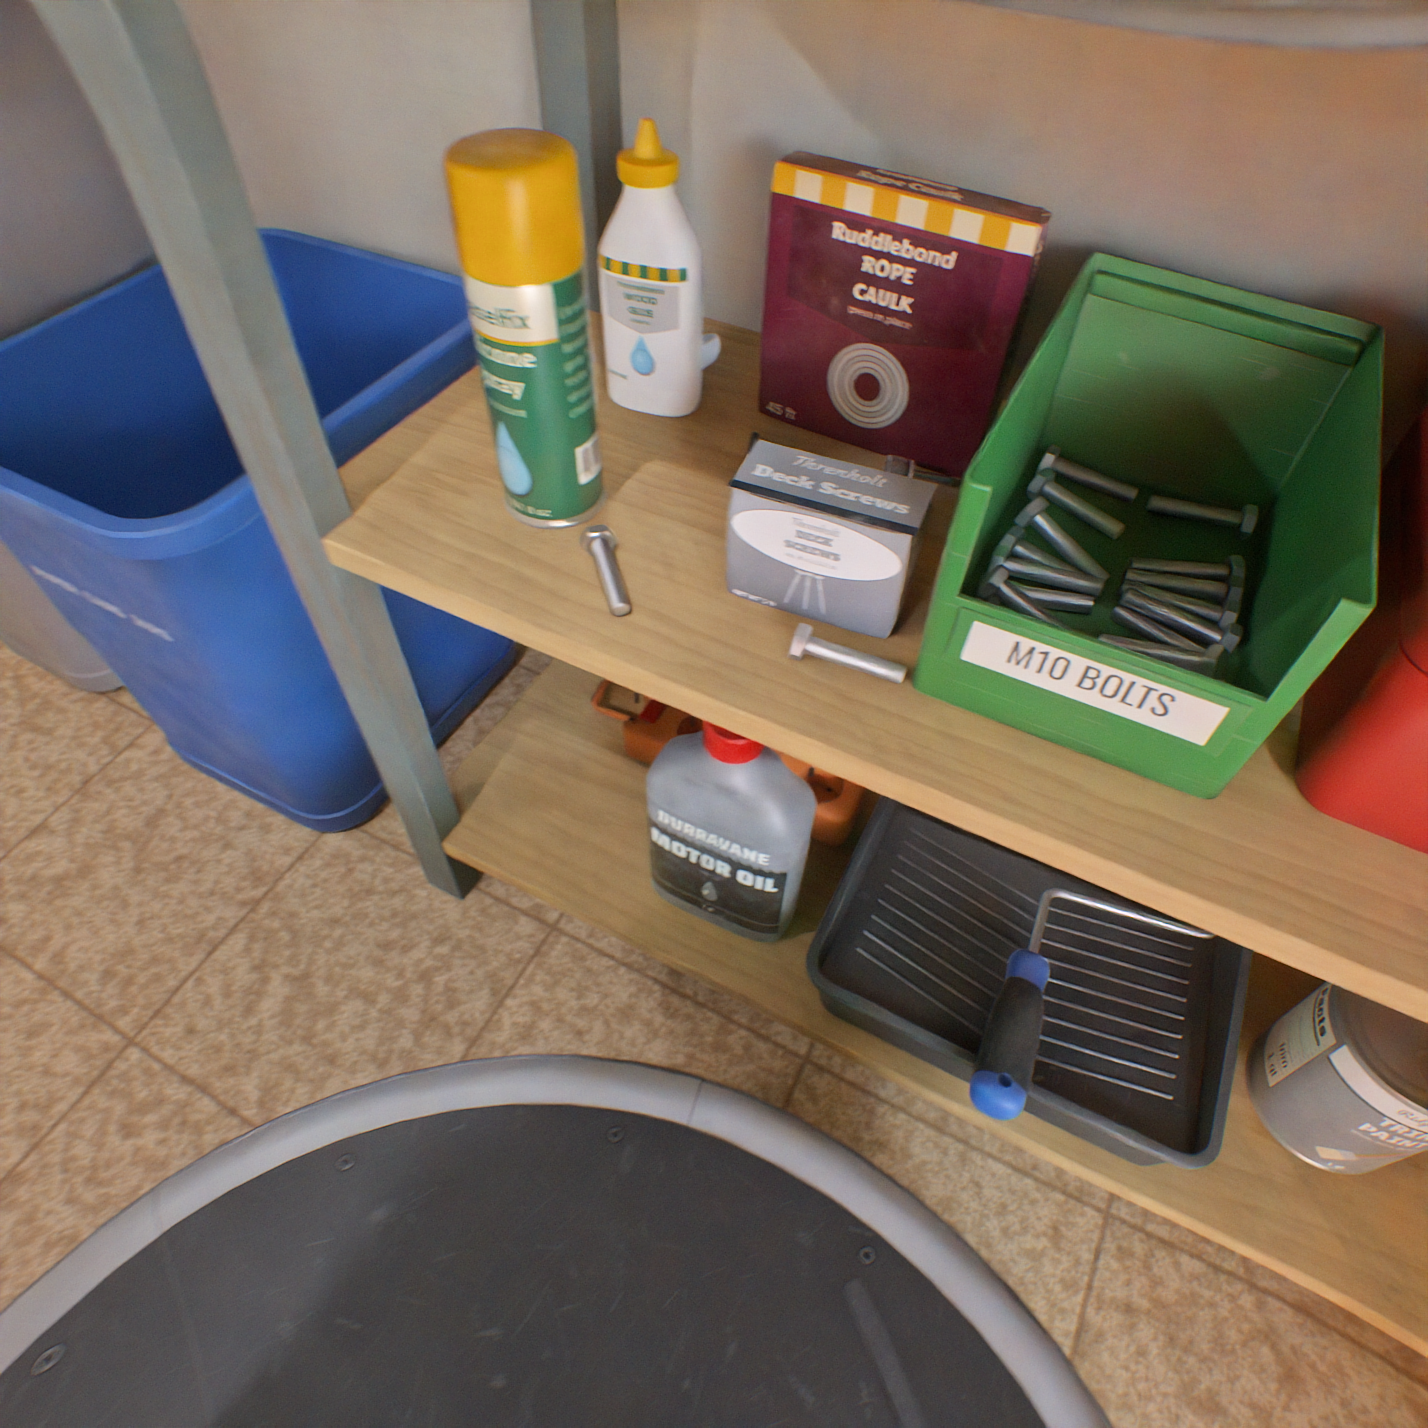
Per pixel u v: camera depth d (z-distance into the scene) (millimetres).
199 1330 400
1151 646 440
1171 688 371
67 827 868
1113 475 558
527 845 754
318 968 786
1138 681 376
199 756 869
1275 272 512
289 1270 417
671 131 621
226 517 560
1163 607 458
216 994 768
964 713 439
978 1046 604
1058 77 497
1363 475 375
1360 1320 639
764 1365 399
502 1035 753
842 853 757
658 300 535
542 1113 466
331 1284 414
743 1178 449
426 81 678
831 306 524
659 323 545
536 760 810
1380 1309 558
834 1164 457
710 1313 412
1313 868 388
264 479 489
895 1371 398
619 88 593
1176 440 529
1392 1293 564
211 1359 394
